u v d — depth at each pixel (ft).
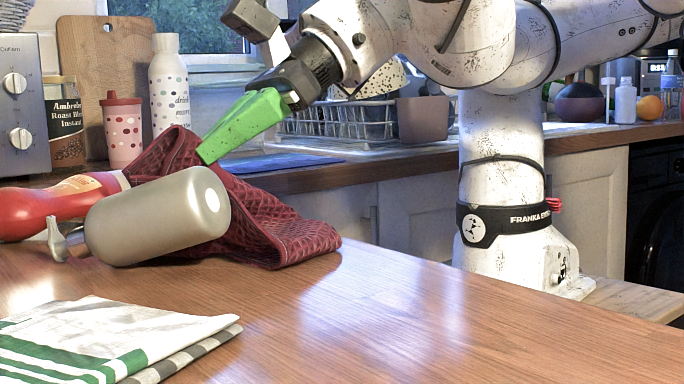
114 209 1.723
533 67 2.374
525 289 1.502
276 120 1.892
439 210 4.546
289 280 1.645
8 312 1.469
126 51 4.914
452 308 1.398
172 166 1.896
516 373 1.076
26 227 2.094
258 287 1.597
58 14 4.687
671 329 1.226
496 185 2.674
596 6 2.484
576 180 5.442
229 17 1.917
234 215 1.805
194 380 1.096
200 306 1.472
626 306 2.766
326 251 1.859
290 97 1.832
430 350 1.184
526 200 2.687
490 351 1.168
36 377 1.048
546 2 2.463
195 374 1.120
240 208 1.759
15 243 2.164
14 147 3.569
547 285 2.768
